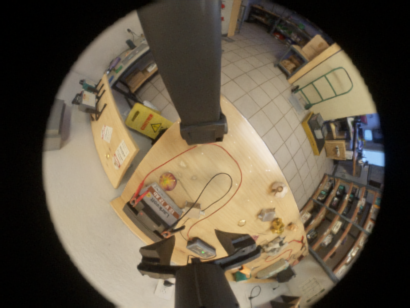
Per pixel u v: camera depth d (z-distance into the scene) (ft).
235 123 0.902
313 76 1.679
